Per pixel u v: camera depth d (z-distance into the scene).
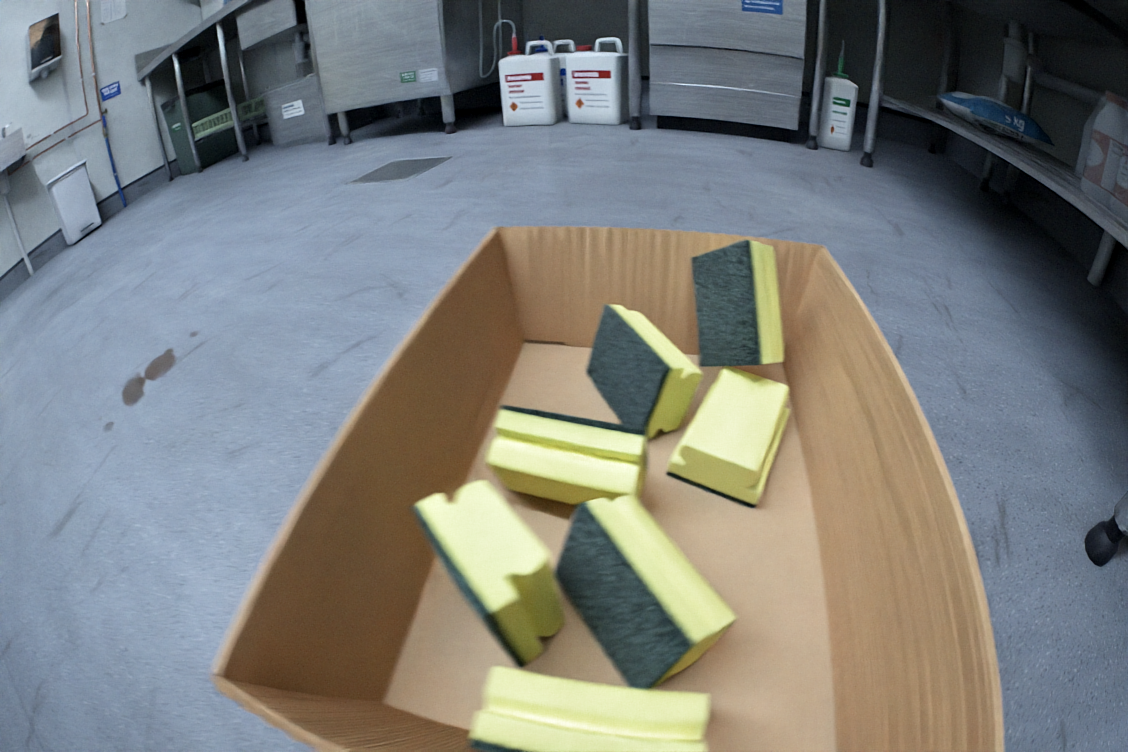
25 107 0.839
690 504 0.312
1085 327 0.461
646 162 1.022
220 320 0.552
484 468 0.345
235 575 0.254
